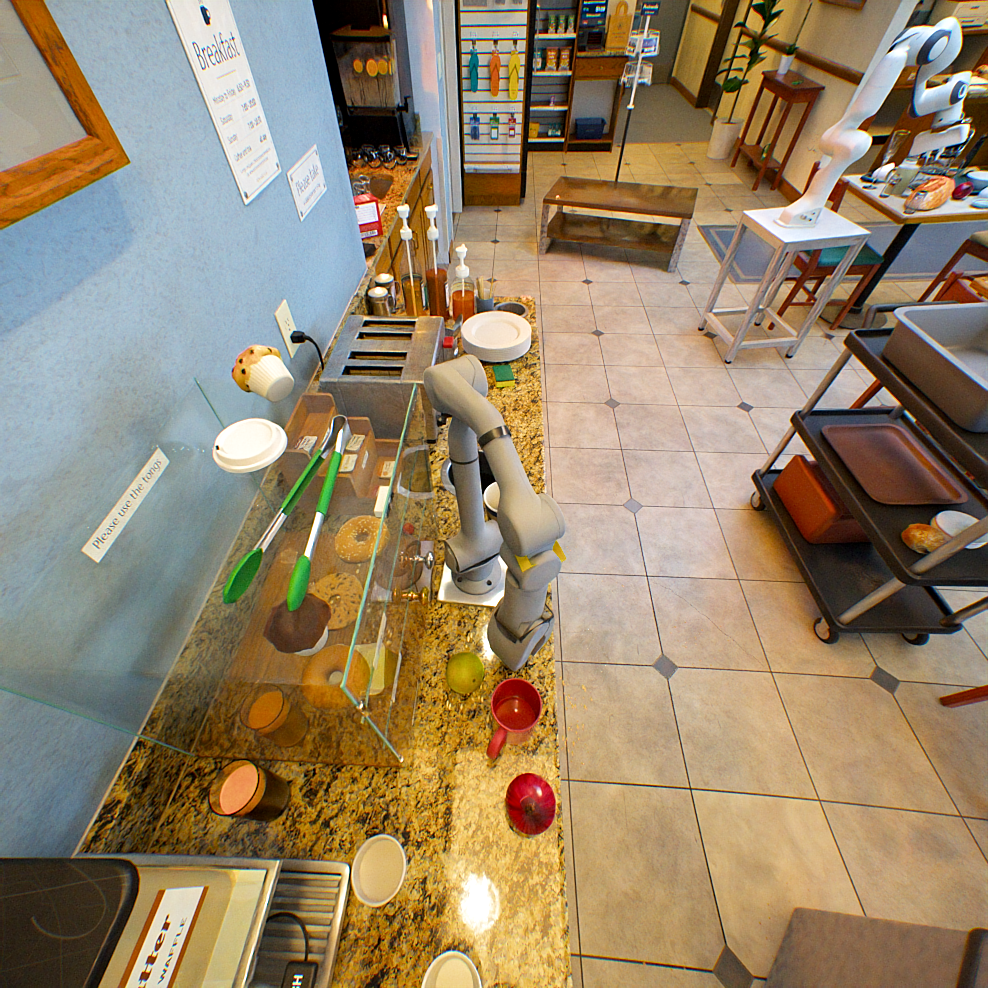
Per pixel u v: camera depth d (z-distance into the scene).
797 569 2.012
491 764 0.742
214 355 0.828
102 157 0.570
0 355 0.489
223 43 0.841
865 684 1.701
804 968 1.136
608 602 1.921
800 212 2.501
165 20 0.714
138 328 0.658
